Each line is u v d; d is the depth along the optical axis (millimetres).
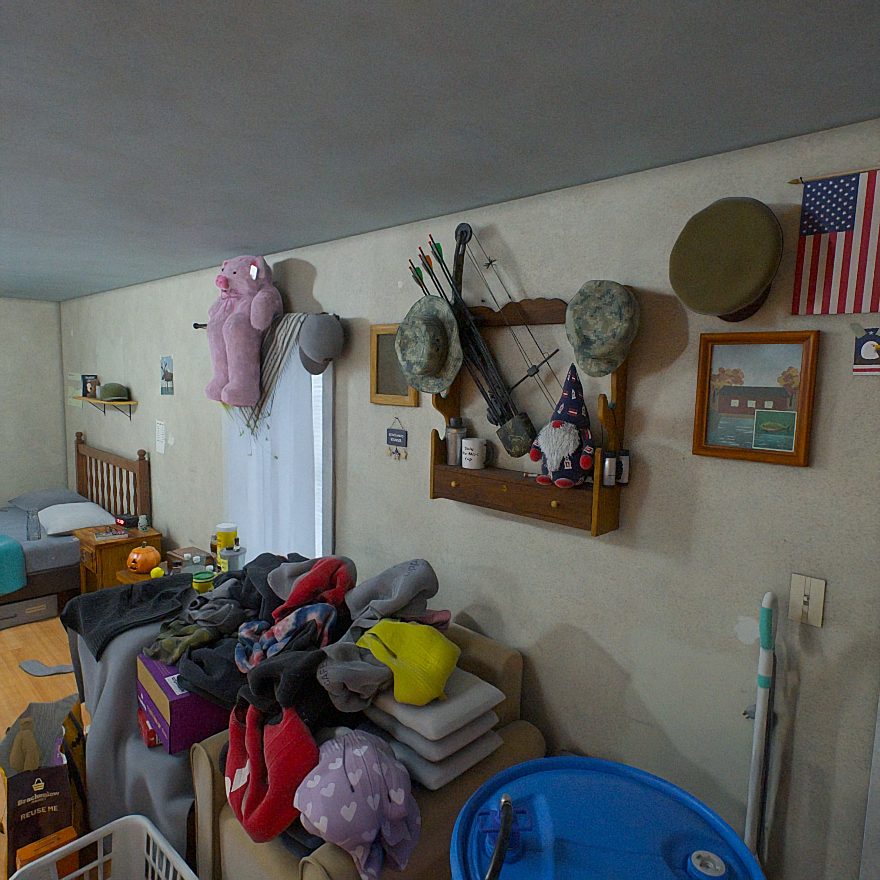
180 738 1822
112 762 2004
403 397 2357
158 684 1878
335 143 1507
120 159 1663
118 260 3272
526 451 1853
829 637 1412
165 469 4095
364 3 929
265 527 2990
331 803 1366
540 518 1808
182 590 2428
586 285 1573
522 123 1359
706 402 1557
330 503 2750
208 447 3619
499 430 1891
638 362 1698
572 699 1922
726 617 1573
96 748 2013
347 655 1706
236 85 1209
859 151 1315
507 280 1997
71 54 1104
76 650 2362
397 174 1733
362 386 2562
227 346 2749
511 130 1400
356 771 1424
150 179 1835
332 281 2663
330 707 1683
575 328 1600
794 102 1224
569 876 935
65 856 1780
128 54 1099
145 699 1983
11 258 3289
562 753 1881
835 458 1382
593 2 912
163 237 2655
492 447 2014
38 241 2792
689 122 1332
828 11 920
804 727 1461
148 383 4210
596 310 1572
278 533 2887
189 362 3729
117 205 2143
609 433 1702
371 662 1709
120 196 2028
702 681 1627
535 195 1901
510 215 1973
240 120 1380
